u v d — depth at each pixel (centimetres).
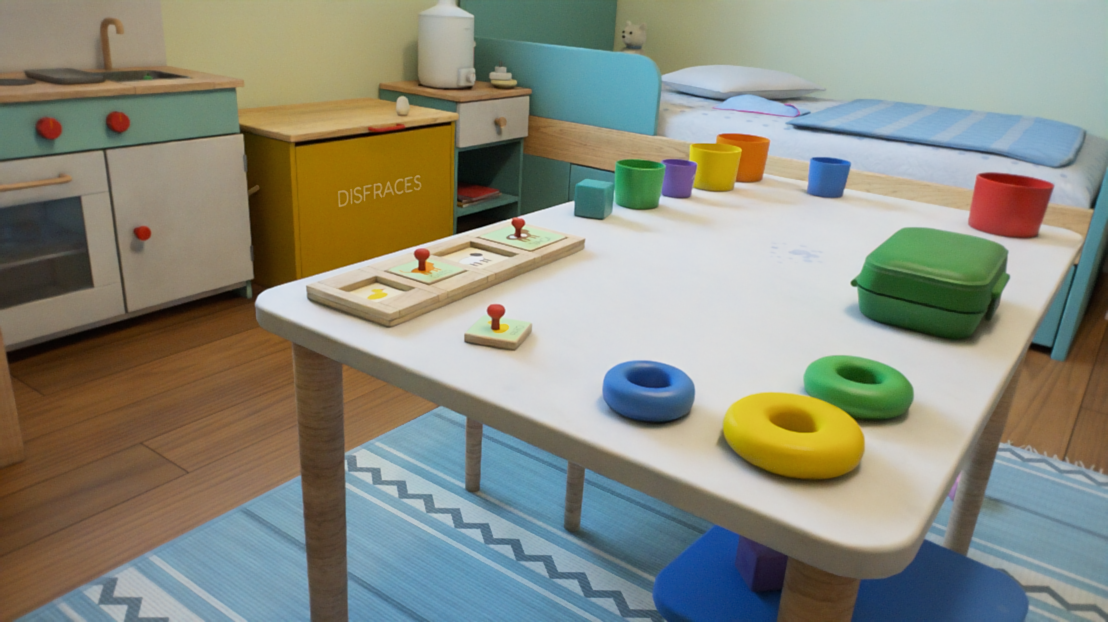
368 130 218.0
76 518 127.8
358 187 221.8
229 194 200.5
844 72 312.7
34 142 163.2
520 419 56.9
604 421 56.4
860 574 45.7
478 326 68.2
